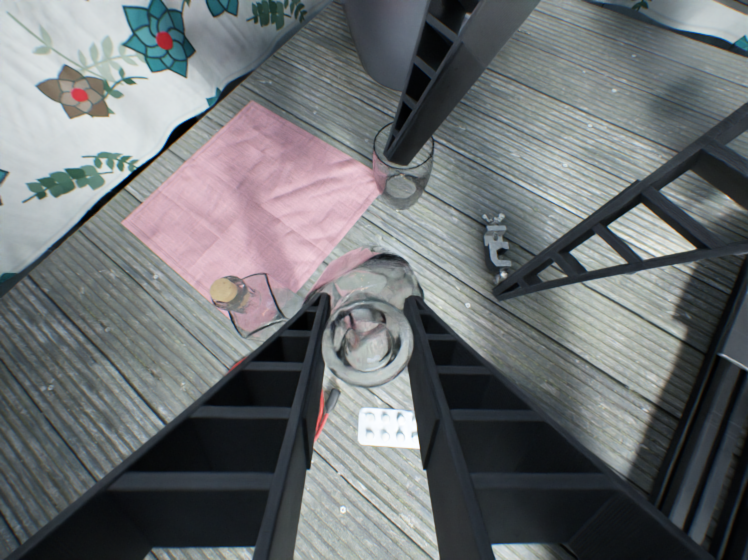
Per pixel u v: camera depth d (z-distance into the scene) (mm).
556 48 515
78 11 345
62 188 420
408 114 130
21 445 355
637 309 365
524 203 421
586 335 358
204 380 367
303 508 318
